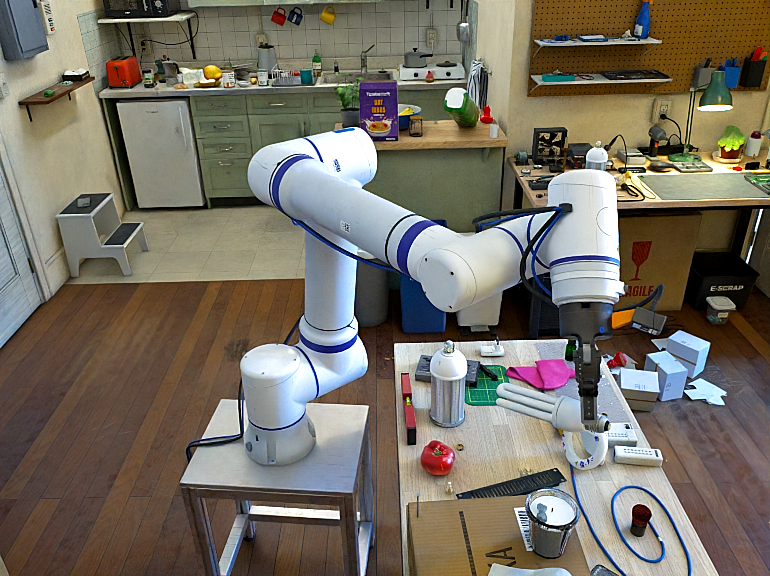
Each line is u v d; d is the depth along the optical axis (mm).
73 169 4212
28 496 2475
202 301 3767
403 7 4898
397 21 4944
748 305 3574
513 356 1920
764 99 3370
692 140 3471
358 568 1818
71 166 4186
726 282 3435
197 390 3028
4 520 2375
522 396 972
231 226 4731
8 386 3092
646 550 1313
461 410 1661
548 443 1592
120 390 3042
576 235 934
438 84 4556
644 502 1422
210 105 4635
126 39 4885
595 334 924
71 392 3038
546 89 3316
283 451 1739
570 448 1525
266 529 2308
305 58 5068
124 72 4599
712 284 3441
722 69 3233
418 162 3457
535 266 1025
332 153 1402
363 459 2032
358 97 3454
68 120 4161
